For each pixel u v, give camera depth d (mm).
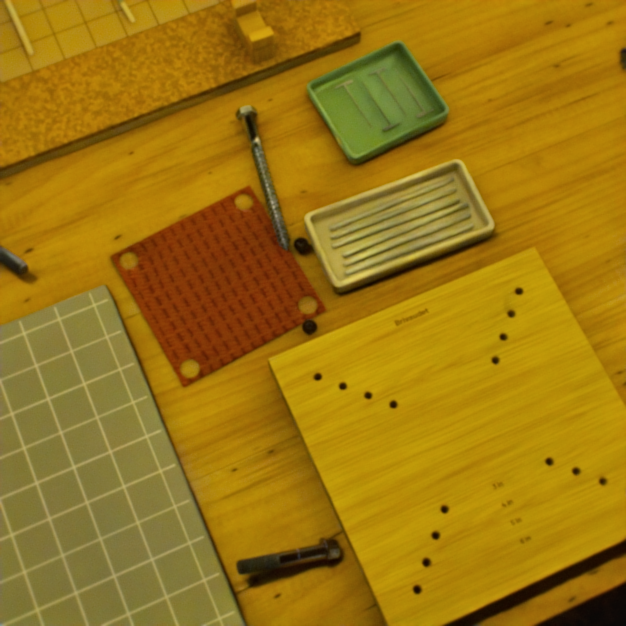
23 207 789
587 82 826
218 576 676
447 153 804
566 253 775
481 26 845
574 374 721
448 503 690
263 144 807
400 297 763
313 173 799
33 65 814
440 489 694
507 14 849
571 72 830
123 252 774
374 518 687
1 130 794
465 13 849
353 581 693
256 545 701
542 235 780
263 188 786
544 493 693
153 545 683
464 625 683
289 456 722
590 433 707
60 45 820
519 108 818
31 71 812
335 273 765
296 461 721
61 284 767
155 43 821
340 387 729
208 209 786
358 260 766
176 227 781
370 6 852
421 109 814
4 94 805
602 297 763
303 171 799
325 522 707
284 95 823
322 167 800
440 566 676
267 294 762
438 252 763
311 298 763
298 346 728
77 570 678
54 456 704
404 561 677
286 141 808
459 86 825
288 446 725
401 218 776
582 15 848
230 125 813
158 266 770
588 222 784
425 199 782
